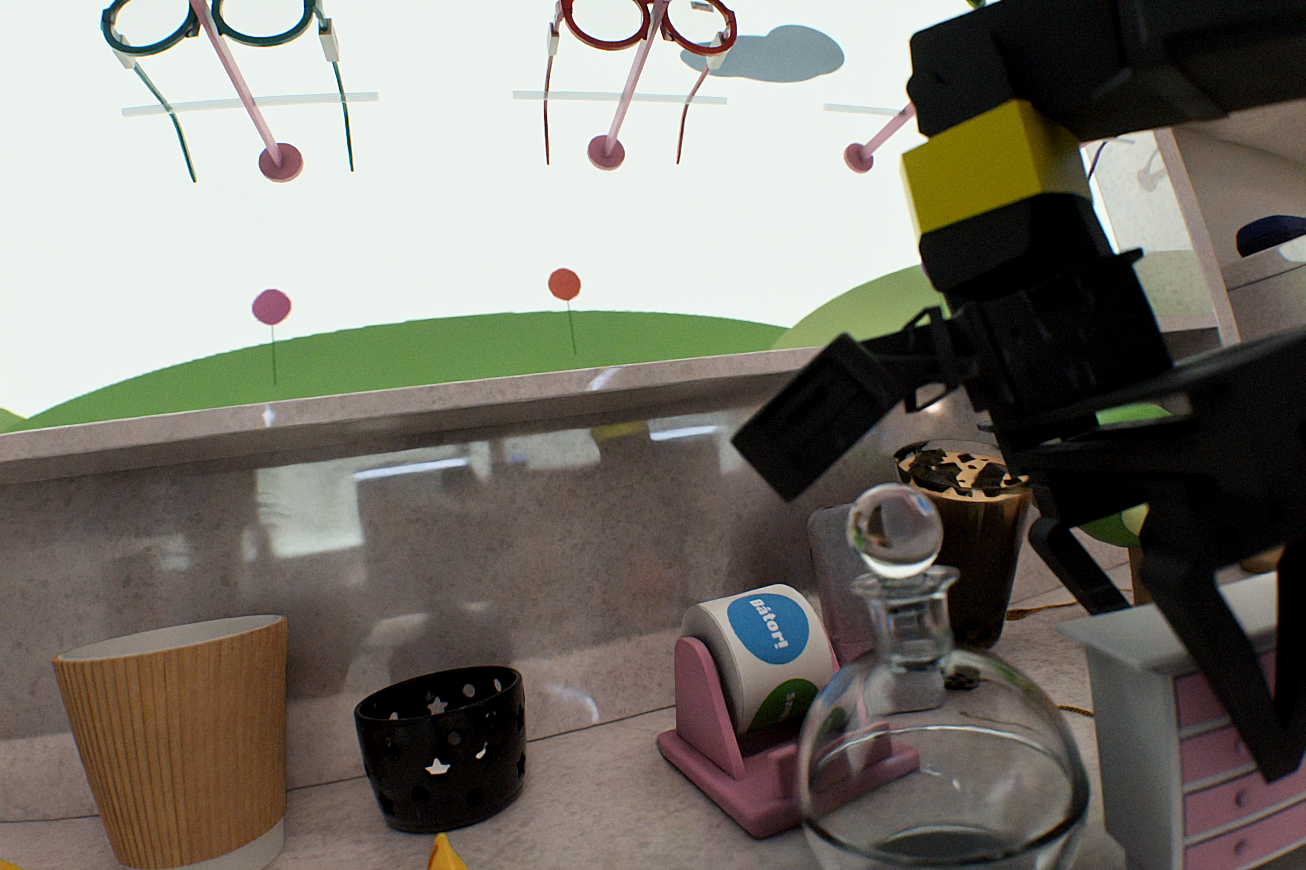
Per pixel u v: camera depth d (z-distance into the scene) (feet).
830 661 0.929
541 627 1.253
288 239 1.260
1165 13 0.345
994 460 1.289
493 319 1.341
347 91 1.352
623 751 1.094
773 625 0.933
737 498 1.413
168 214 1.203
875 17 1.836
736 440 0.559
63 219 1.143
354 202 1.311
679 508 1.374
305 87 1.328
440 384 1.036
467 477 1.270
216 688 0.773
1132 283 0.491
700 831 0.783
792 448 0.541
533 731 1.210
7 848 0.814
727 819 0.803
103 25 0.806
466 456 1.278
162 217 1.199
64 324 1.112
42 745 0.969
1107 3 0.424
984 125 0.508
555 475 1.317
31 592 1.016
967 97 0.518
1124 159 1.863
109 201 1.175
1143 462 0.426
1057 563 0.621
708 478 1.404
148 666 0.719
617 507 1.339
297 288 1.248
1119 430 0.591
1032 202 0.497
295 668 1.121
